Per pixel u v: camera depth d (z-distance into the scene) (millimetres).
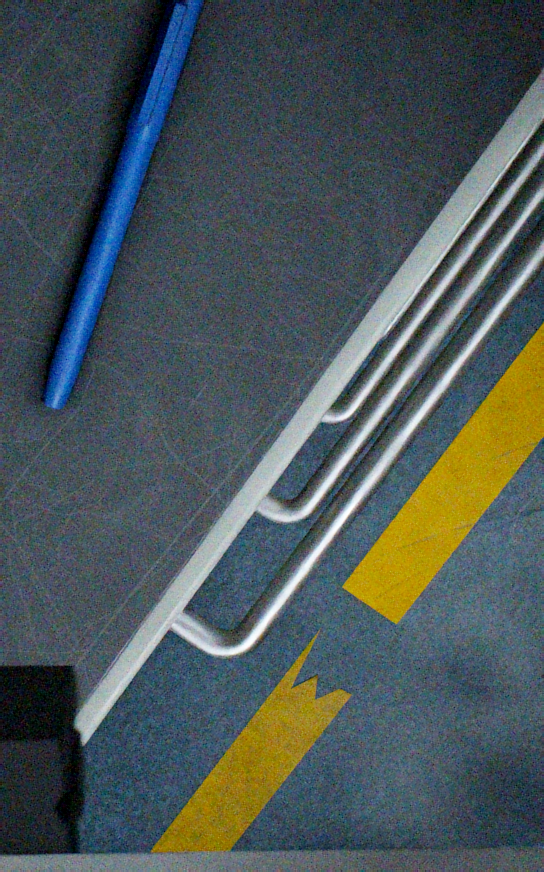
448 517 1721
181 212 713
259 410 726
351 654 1777
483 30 671
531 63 670
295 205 702
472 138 681
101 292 721
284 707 1806
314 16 683
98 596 761
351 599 1763
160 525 747
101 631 765
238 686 1812
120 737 1856
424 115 683
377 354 1102
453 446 1703
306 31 685
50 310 735
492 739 1766
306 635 1783
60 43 708
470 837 1796
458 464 1706
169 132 707
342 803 1818
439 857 199
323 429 1728
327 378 720
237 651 863
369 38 681
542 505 1698
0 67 715
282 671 1798
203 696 1824
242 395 726
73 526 756
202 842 1863
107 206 710
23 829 243
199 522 743
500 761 1770
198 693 1824
